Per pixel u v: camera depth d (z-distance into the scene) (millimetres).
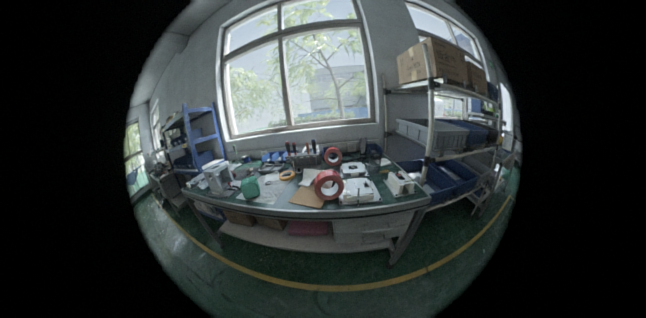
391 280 511
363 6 639
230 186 624
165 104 1112
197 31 667
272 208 474
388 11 620
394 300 342
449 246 531
